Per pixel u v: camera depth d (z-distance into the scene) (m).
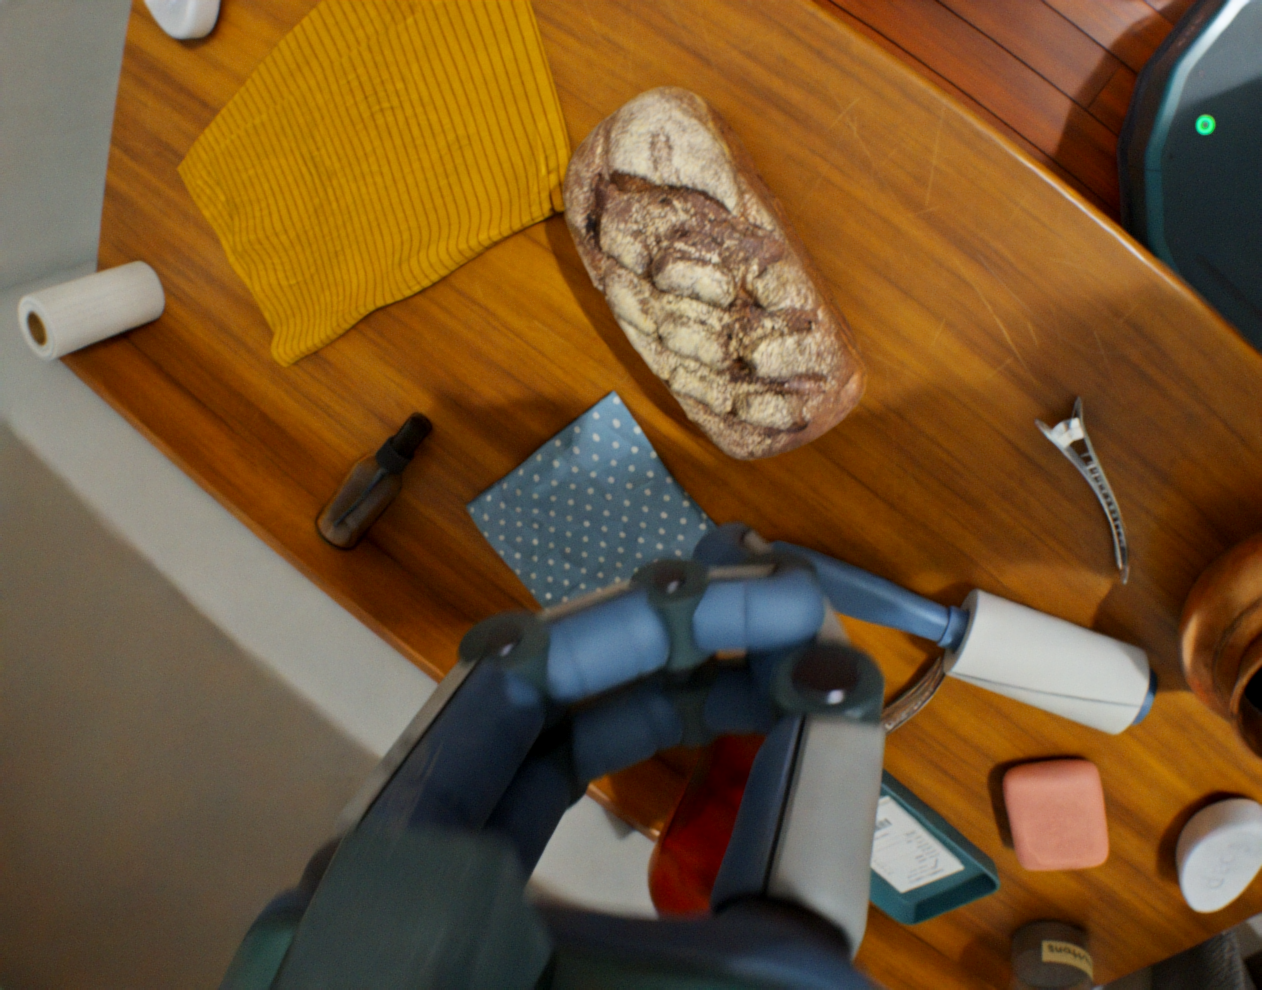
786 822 0.091
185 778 0.424
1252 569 0.309
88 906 0.349
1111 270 0.328
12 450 0.503
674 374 0.339
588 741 0.126
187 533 0.540
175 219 0.533
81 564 0.478
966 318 0.366
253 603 0.530
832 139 0.351
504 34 0.382
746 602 0.121
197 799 0.420
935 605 0.417
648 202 0.304
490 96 0.401
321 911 0.050
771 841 0.089
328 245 0.488
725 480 0.460
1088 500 0.381
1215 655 0.324
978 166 0.332
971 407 0.385
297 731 0.483
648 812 0.555
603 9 0.360
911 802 0.503
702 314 0.316
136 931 0.354
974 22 0.957
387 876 0.052
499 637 0.118
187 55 0.462
